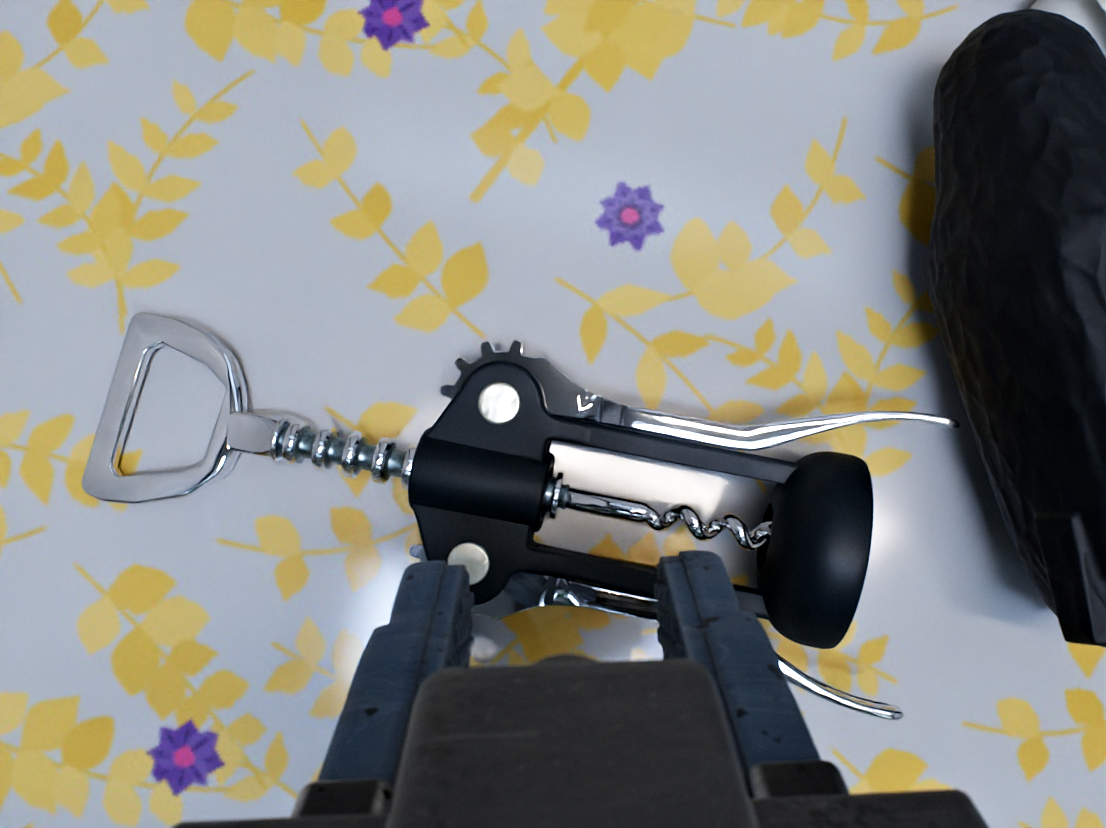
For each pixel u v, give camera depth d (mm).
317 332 209
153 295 207
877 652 210
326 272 210
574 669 74
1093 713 212
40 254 206
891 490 213
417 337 210
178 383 206
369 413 208
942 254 193
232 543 204
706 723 67
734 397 213
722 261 216
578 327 212
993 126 181
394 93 214
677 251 215
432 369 210
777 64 221
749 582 210
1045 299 171
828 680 209
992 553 214
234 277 209
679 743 65
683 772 62
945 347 201
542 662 77
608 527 209
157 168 210
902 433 215
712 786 60
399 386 209
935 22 224
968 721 210
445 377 210
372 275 211
